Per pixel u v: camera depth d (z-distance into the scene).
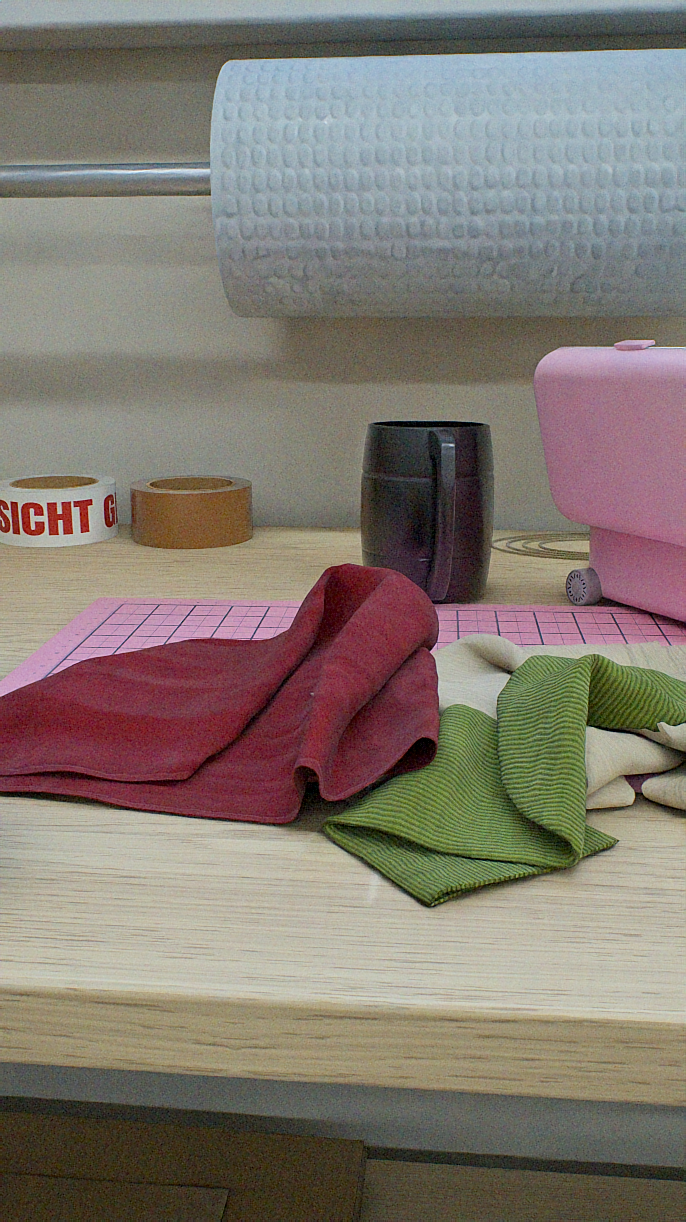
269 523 1.097
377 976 0.355
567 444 0.729
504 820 0.447
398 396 1.054
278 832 0.452
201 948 0.371
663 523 0.673
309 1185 1.051
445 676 0.554
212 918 0.389
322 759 0.442
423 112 0.800
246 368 1.062
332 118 0.805
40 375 1.083
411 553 0.769
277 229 0.826
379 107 0.806
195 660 0.610
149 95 1.009
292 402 1.065
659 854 0.433
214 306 1.050
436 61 0.830
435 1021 0.340
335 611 0.619
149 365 1.070
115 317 1.062
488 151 0.794
